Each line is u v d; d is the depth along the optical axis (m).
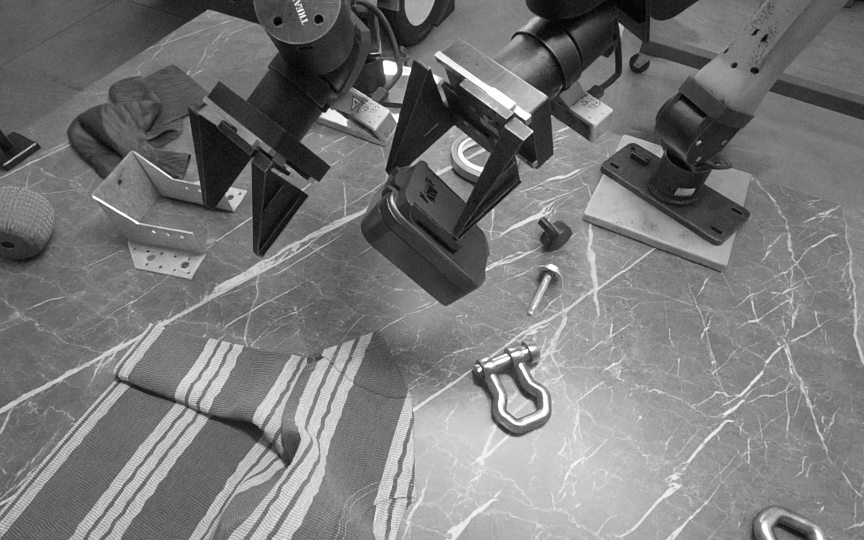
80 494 0.472
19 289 0.615
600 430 0.500
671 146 0.575
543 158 0.399
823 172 1.912
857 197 1.834
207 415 0.514
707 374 0.531
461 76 0.375
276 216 0.447
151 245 0.648
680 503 0.459
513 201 0.680
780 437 0.491
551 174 0.709
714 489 0.465
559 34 0.365
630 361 0.542
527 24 0.379
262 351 0.555
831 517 0.449
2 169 0.742
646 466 0.479
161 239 0.632
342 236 0.652
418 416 0.513
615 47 0.409
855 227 0.642
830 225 0.645
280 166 0.419
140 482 0.477
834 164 1.936
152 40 2.563
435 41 2.491
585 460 0.484
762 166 1.938
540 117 0.353
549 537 0.446
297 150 0.412
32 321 0.588
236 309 0.591
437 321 0.576
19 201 0.608
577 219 0.660
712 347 0.549
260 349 0.558
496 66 0.365
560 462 0.483
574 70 0.378
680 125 0.550
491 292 0.597
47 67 2.445
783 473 0.472
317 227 0.662
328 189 0.701
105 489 0.474
